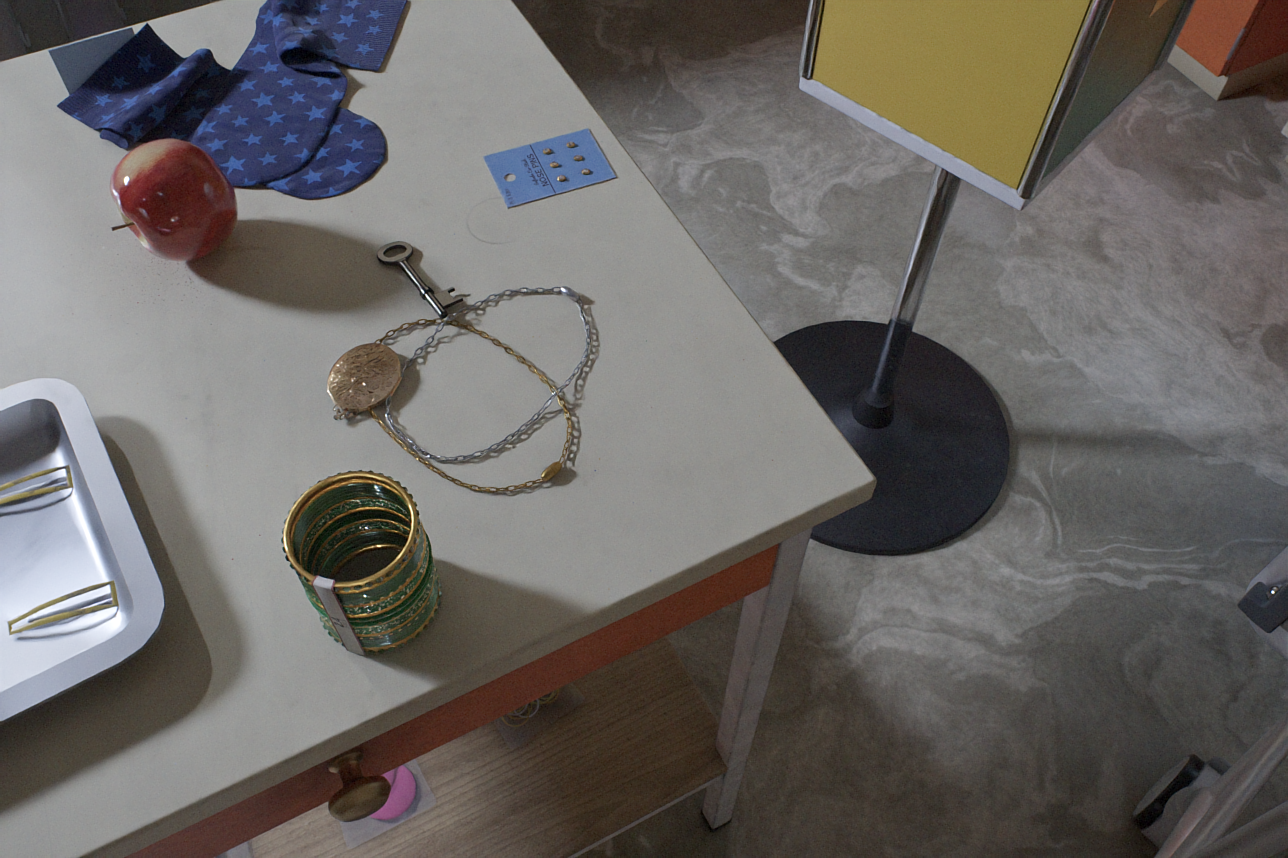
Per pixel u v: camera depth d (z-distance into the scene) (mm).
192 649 564
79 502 609
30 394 627
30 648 562
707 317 693
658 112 1954
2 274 708
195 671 557
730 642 1383
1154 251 1772
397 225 736
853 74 1006
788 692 1346
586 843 1015
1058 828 1257
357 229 734
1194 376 1628
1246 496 1511
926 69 946
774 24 2101
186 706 547
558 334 684
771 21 2106
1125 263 1756
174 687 552
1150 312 1698
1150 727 1325
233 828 604
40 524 603
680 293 704
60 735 538
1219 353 1654
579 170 766
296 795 612
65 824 514
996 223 1805
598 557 596
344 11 865
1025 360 1643
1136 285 1730
